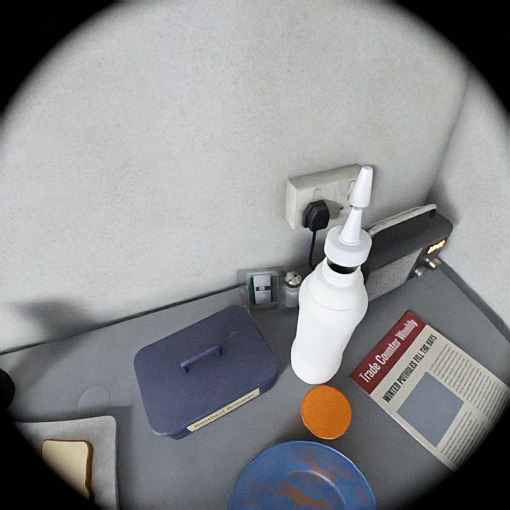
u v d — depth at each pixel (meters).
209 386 0.366
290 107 0.368
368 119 0.421
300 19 0.289
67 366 0.466
